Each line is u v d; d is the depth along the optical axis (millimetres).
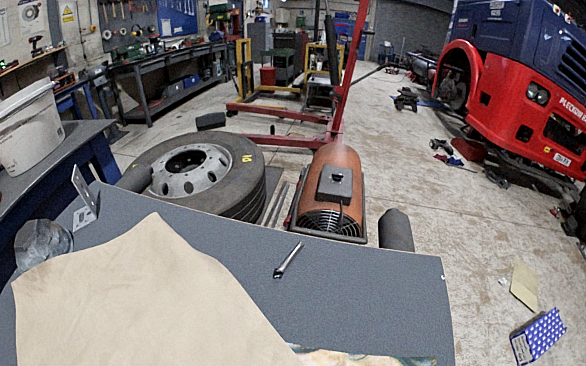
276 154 1966
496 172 1992
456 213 1453
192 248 230
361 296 213
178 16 2849
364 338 177
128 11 1874
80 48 1462
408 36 7493
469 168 1997
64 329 129
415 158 2053
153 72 2844
